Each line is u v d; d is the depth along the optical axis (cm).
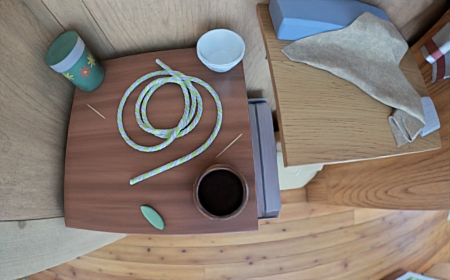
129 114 36.6
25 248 20.7
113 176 33.9
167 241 104.6
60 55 26.3
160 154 34.9
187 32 38.1
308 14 24.1
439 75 24.6
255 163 59.8
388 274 95.7
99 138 35.5
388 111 26.5
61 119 36.0
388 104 26.1
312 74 27.6
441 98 25.8
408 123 25.0
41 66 28.1
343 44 27.9
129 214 32.4
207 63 33.4
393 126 25.7
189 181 33.9
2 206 17.9
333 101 26.6
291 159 24.7
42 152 29.8
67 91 37.8
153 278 99.2
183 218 32.4
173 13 32.5
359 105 26.6
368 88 26.4
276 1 25.2
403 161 41.0
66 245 32.6
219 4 31.3
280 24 26.1
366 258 100.2
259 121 62.4
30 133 26.5
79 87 35.5
